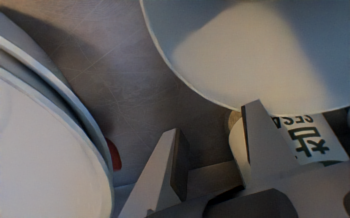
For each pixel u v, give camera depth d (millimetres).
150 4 124
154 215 59
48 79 116
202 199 61
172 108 255
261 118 131
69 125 115
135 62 220
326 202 67
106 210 159
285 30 191
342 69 173
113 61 217
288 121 225
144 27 203
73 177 184
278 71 176
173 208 61
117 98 239
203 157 304
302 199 70
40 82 119
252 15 196
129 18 198
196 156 301
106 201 154
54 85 118
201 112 263
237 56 174
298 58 181
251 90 164
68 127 118
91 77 222
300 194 71
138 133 267
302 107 166
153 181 127
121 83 230
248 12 197
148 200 118
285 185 74
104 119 250
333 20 187
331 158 207
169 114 258
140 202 119
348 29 181
